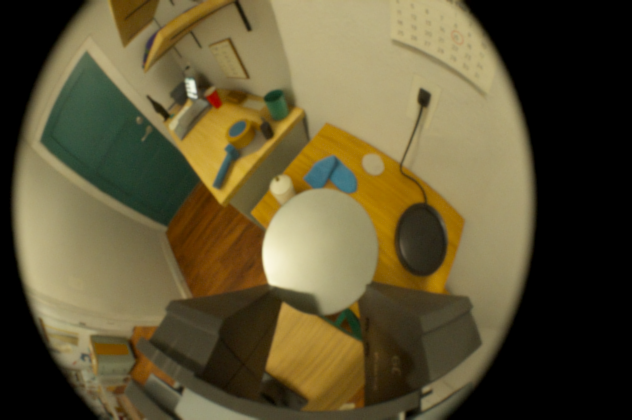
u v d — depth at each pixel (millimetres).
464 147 173
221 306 54
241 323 52
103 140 865
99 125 775
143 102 1012
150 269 1204
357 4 149
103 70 538
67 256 393
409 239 314
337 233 103
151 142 1303
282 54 418
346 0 154
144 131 1178
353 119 446
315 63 371
